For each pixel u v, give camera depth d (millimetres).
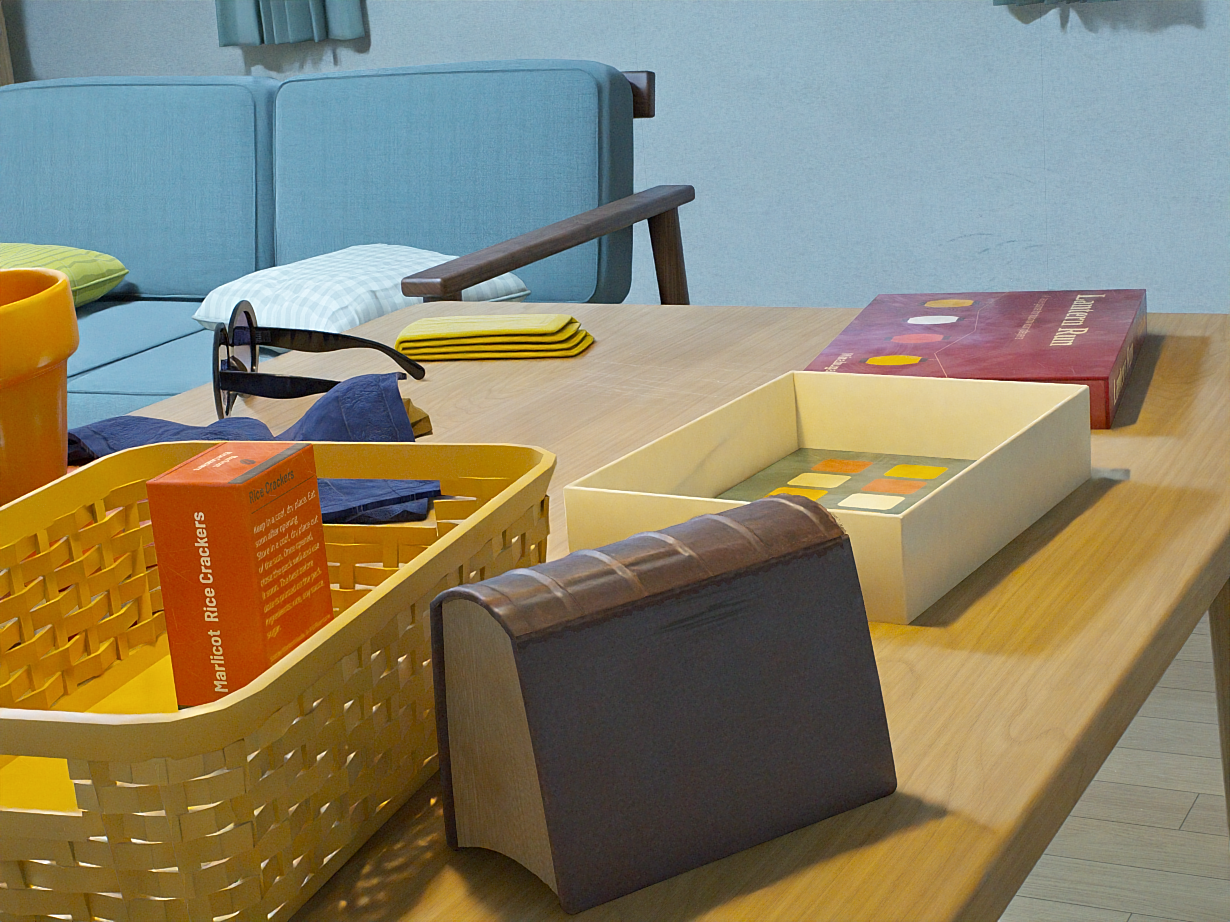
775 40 4595
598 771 727
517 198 3389
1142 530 1077
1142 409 1306
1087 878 2244
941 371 1305
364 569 980
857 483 1176
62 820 687
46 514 940
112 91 3759
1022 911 2185
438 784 841
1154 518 1095
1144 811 2387
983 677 903
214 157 3656
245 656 870
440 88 3443
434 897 746
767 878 739
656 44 4726
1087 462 1168
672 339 1621
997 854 746
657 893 735
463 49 4954
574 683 722
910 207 4555
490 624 726
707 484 1174
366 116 3507
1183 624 984
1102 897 2201
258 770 690
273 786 701
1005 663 916
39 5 5492
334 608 1063
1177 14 4197
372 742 777
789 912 714
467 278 2831
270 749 698
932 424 1216
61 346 1090
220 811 680
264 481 864
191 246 3693
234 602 864
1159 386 1358
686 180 4780
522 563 903
